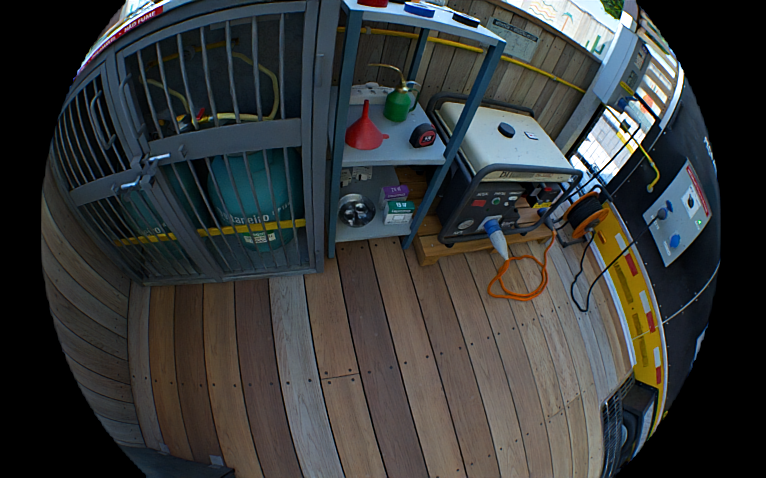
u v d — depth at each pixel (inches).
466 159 33.16
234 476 18.80
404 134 30.82
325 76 16.00
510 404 33.44
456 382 34.95
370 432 29.19
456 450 28.61
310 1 11.24
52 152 6.44
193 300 34.04
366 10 14.25
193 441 21.70
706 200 17.21
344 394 31.80
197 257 29.63
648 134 34.59
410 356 36.40
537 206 41.40
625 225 46.22
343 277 41.56
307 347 34.55
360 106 32.77
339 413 30.12
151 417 20.83
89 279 19.26
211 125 33.65
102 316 20.79
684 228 25.84
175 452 18.94
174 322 31.23
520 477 25.09
